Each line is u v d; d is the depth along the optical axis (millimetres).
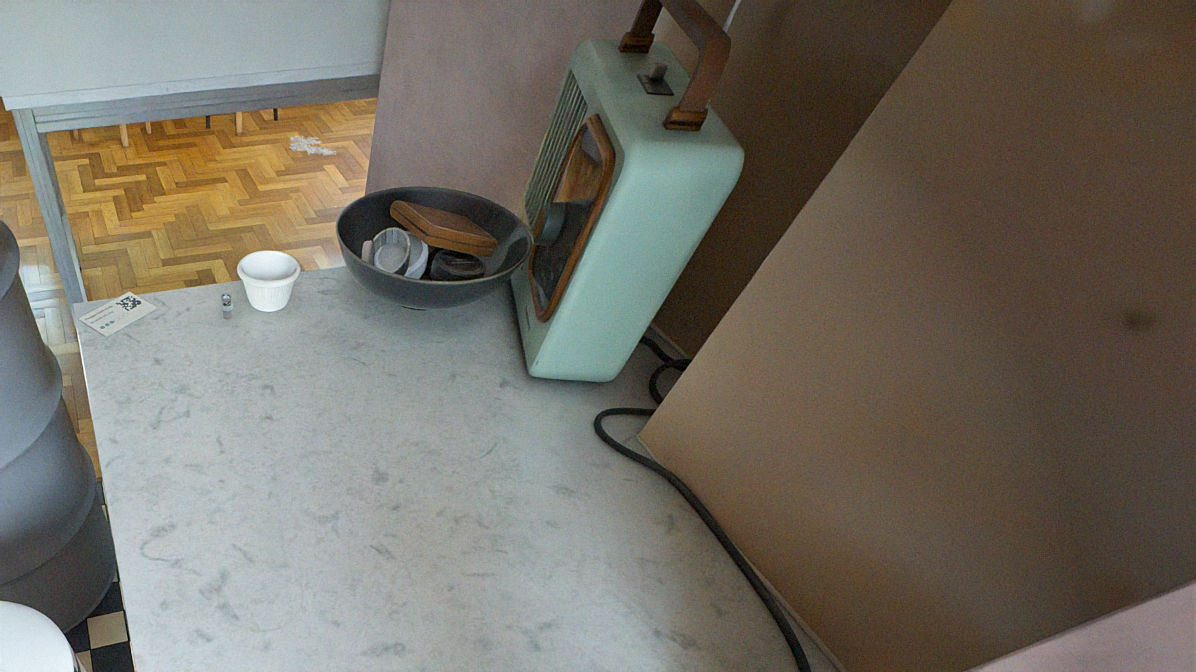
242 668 434
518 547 496
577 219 513
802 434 425
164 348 640
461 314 677
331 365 626
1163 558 283
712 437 493
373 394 601
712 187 438
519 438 567
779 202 516
